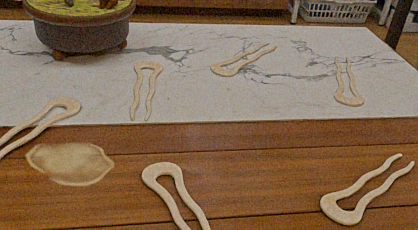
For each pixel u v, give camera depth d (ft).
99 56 1.856
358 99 1.713
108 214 1.127
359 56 2.101
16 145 1.305
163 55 1.919
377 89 1.830
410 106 1.732
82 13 1.653
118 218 1.119
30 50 1.846
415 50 8.476
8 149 1.285
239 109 1.599
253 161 1.364
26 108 1.482
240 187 1.258
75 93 1.591
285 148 1.444
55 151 1.321
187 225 1.104
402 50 8.417
